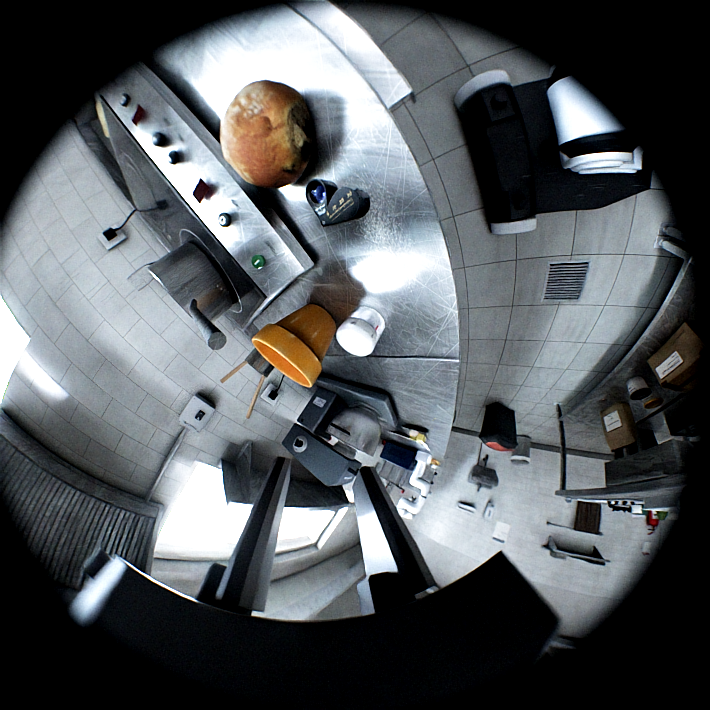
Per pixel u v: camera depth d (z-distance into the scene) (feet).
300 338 0.703
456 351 0.595
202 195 0.263
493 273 1.689
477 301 2.277
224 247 0.457
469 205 1.142
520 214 0.619
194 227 0.385
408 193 0.241
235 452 1.714
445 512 4.542
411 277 0.461
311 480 2.768
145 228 0.591
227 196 0.299
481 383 3.811
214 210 0.328
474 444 5.922
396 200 0.271
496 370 3.100
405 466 3.248
